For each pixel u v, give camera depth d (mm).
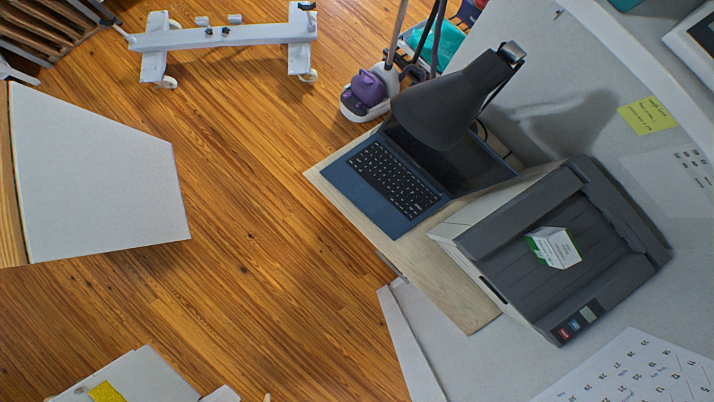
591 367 378
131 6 1459
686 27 134
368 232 653
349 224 1403
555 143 538
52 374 1363
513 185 555
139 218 1067
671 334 341
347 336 1378
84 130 887
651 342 349
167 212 1255
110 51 1445
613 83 353
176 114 1428
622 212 446
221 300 1385
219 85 1435
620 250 477
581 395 348
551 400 370
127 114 1428
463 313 645
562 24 344
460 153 503
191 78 1437
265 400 1303
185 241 1398
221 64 1440
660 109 325
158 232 1160
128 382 1126
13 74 1295
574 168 456
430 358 656
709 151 161
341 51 1443
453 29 1198
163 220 1213
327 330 1379
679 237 444
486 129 665
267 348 1374
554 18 343
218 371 1368
